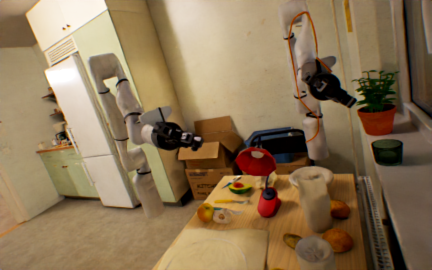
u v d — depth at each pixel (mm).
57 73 2502
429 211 467
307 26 843
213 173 2297
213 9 2123
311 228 715
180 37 2380
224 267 657
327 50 1807
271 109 2178
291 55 960
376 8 925
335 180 930
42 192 3556
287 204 873
